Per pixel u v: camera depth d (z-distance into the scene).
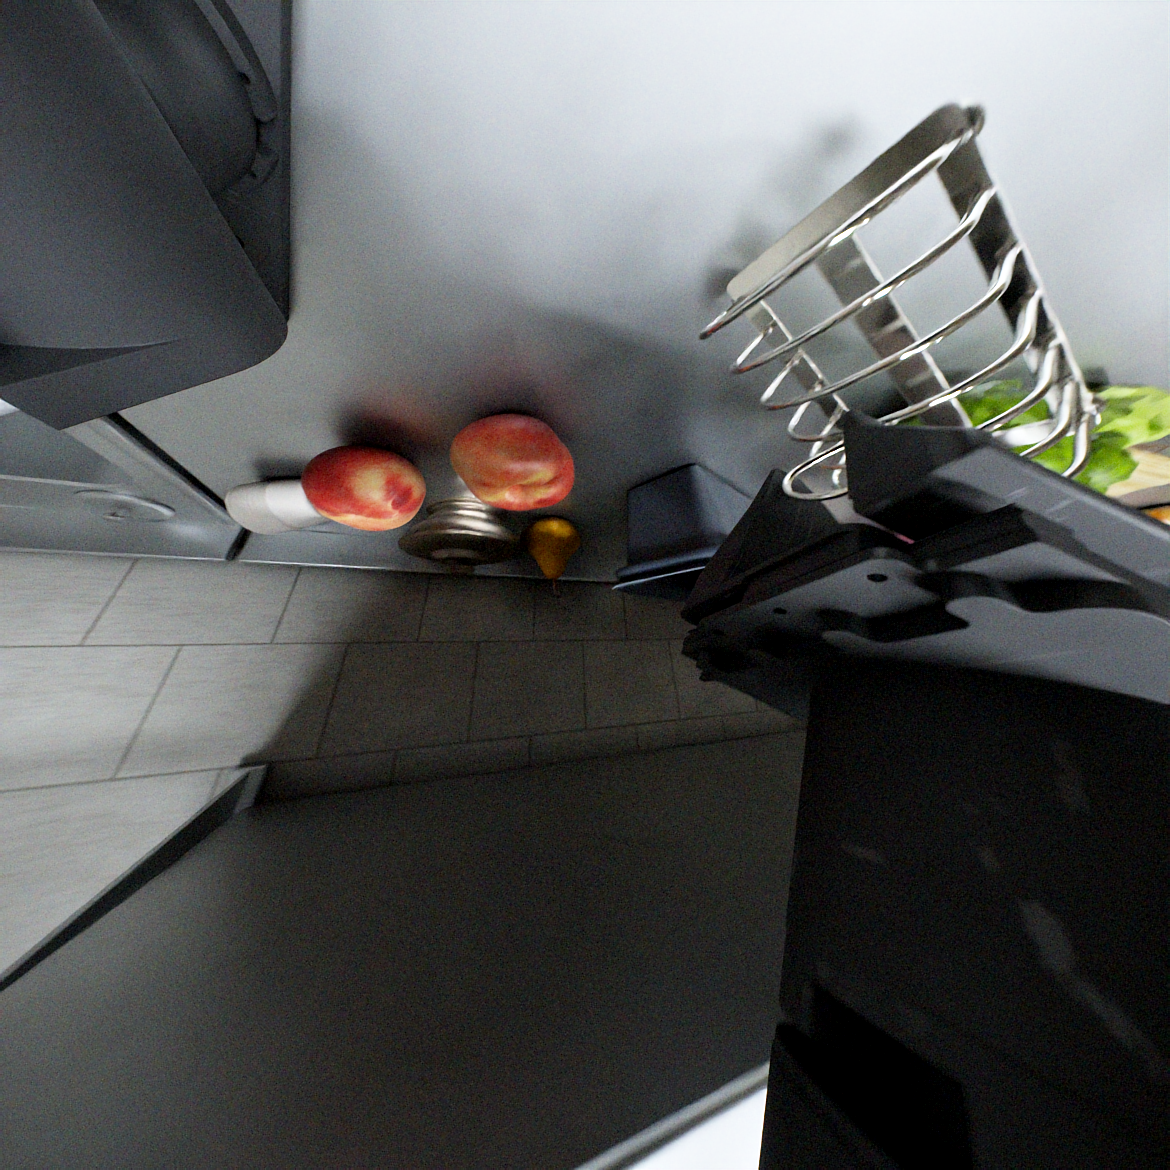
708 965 0.143
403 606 0.484
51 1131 0.098
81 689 0.346
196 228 0.070
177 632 0.391
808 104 0.122
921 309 0.196
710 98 0.120
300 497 0.316
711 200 0.146
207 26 0.093
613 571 0.612
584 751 0.476
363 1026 0.124
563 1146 0.091
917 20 0.106
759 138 0.129
